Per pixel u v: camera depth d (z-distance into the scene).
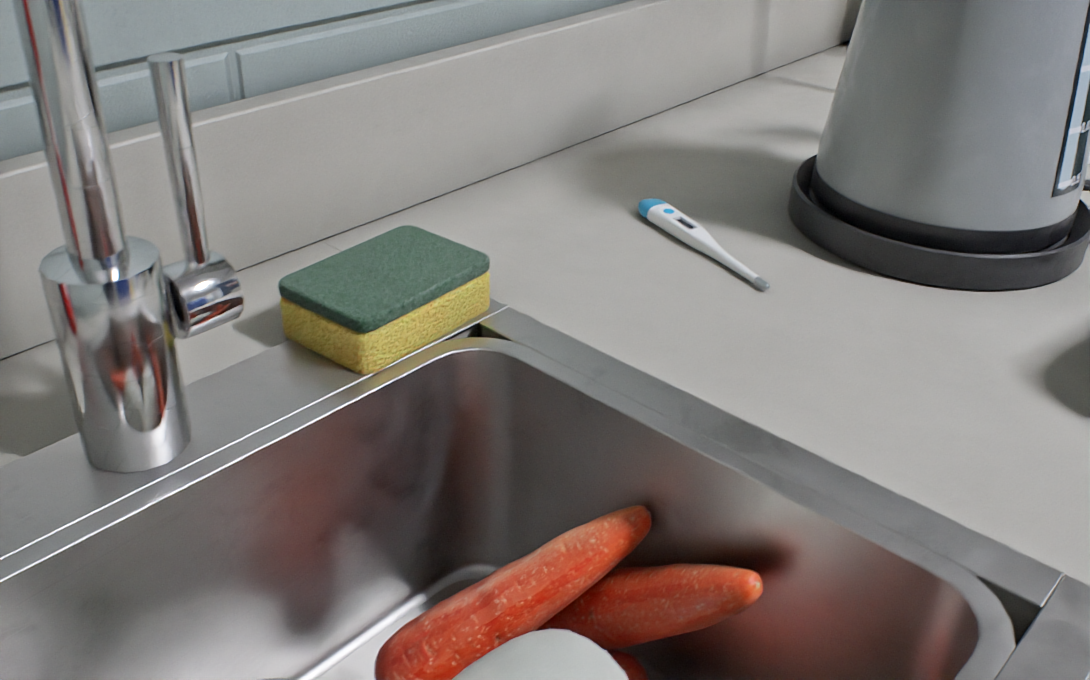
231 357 0.511
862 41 0.600
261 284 0.576
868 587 0.419
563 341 0.529
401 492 0.534
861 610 0.426
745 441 0.461
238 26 0.557
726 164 0.751
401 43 0.645
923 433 0.473
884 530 0.414
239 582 0.470
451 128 0.670
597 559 0.483
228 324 0.538
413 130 0.646
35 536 0.396
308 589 0.508
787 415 0.482
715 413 0.478
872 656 0.431
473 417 0.545
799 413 0.484
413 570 0.568
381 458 0.512
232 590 0.469
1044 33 0.539
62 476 0.427
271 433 0.457
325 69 0.609
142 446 0.425
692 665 0.513
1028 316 0.570
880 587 0.415
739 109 0.857
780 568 0.448
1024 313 0.573
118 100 0.522
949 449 0.464
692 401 0.486
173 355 0.424
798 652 0.460
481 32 0.692
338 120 0.600
